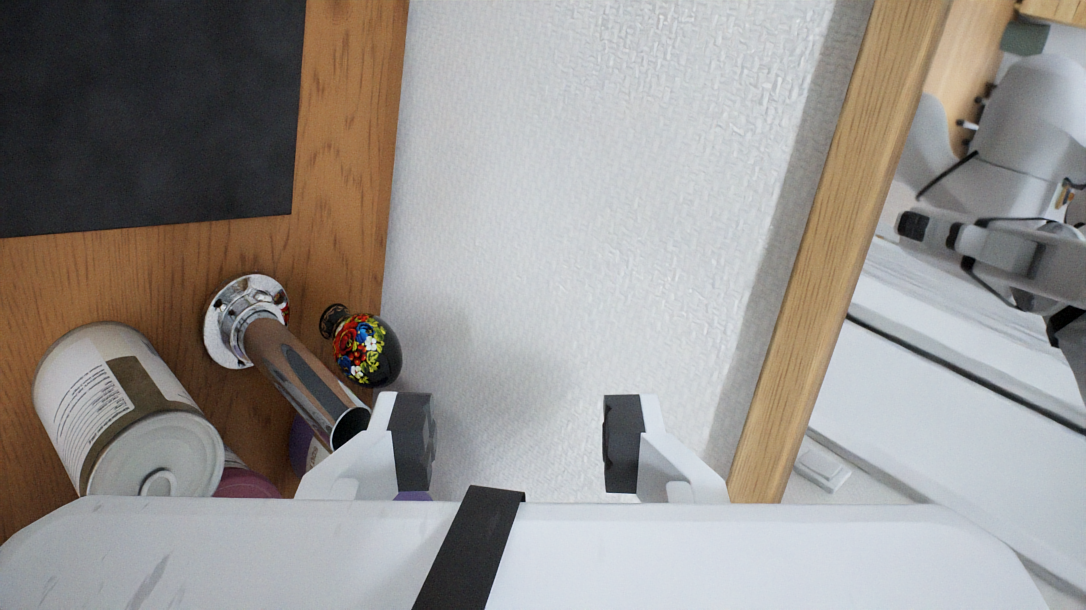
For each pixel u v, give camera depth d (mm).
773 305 378
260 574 126
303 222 526
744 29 366
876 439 339
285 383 448
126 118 401
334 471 160
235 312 487
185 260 468
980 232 295
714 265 399
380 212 577
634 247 436
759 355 388
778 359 356
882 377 332
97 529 135
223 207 464
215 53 425
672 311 424
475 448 578
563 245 477
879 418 336
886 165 308
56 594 122
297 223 522
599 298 462
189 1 404
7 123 360
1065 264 276
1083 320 275
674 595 122
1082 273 273
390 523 136
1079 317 276
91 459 363
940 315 311
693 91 392
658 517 137
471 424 577
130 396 384
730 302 396
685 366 423
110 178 406
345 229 557
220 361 504
